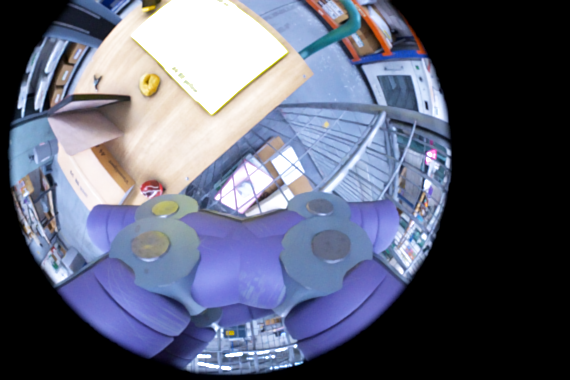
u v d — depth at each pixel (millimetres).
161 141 301
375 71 694
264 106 289
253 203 1002
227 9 209
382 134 1123
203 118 292
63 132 129
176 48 234
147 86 251
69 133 142
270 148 900
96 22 260
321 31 833
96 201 279
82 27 196
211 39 233
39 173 909
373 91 935
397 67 386
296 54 256
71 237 1598
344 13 481
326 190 181
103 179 263
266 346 2673
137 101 274
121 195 274
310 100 1028
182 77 253
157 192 292
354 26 105
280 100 286
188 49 237
